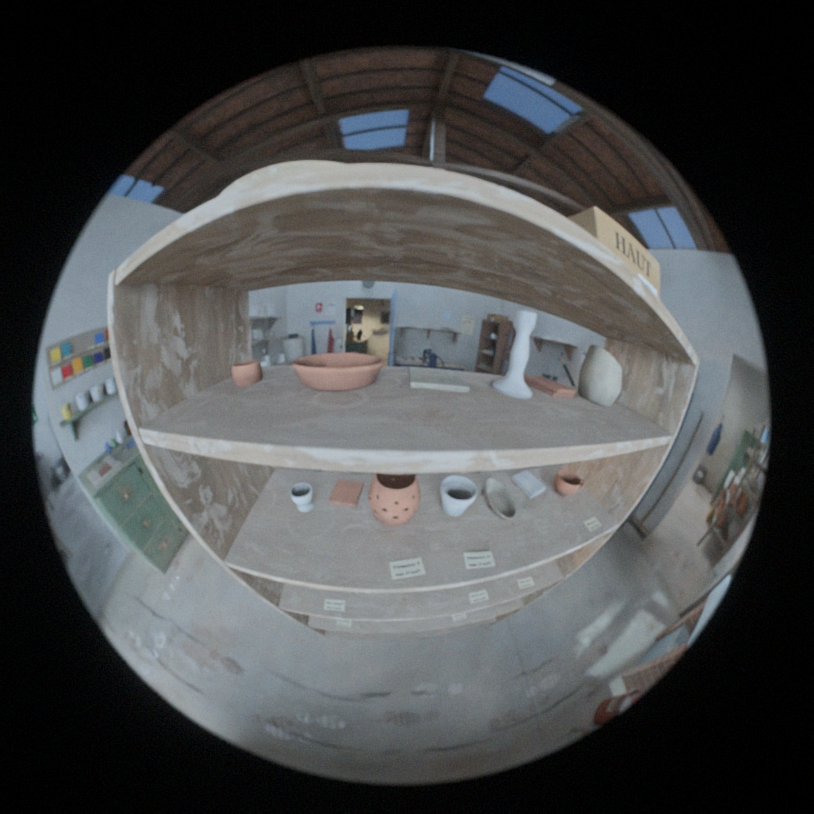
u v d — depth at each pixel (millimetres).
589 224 137
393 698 401
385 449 151
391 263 237
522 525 399
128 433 706
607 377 294
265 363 2715
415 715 297
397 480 472
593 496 454
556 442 173
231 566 252
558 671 356
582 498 455
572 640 518
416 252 189
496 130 878
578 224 157
